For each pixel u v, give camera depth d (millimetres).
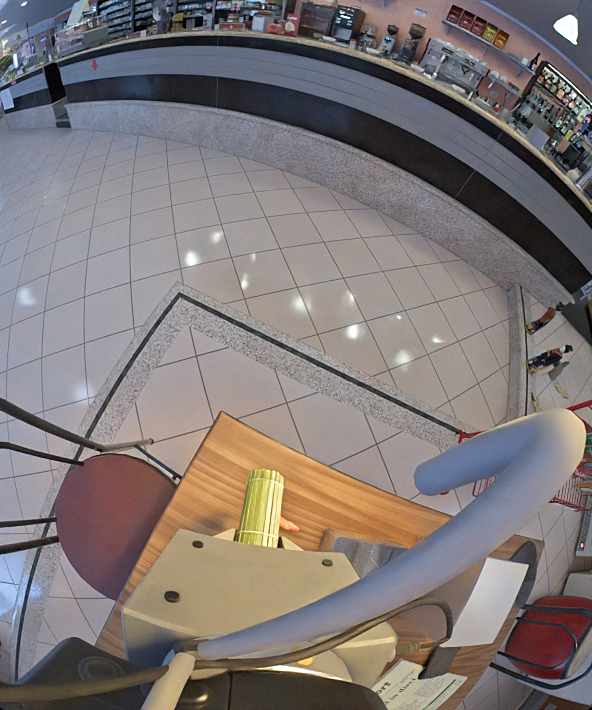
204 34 1002
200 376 1070
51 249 1322
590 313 1955
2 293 1127
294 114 1516
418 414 1167
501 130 984
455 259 1904
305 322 1416
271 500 193
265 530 171
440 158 1378
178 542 108
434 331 1556
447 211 1654
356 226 1808
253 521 175
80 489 449
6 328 1058
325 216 1792
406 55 1867
